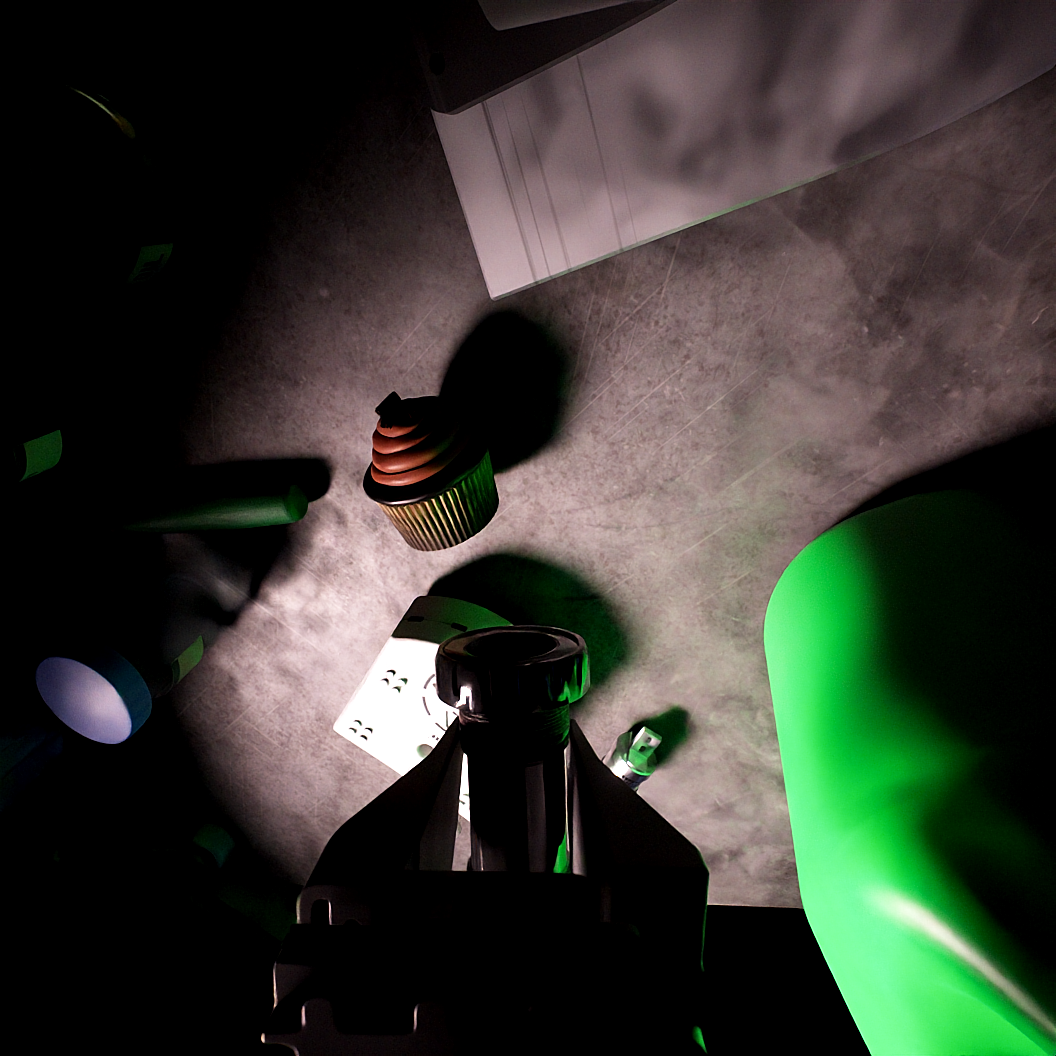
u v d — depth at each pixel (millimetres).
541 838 188
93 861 648
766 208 262
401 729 380
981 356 269
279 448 369
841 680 229
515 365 315
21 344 375
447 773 176
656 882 134
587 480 335
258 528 400
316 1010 112
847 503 311
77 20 291
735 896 459
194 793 551
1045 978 143
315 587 412
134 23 286
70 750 564
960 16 217
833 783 205
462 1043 113
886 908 171
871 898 176
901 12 219
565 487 339
